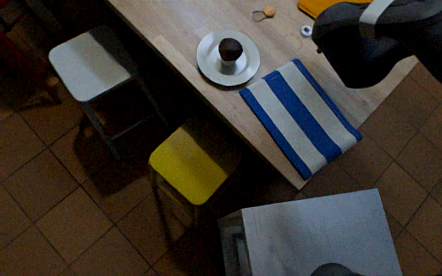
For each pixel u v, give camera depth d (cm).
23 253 149.4
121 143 170.8
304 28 94.8
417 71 207.5
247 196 169.6
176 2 93.6
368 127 190.6
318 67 92.2
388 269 74.0
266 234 73.3
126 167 167.2
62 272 148.8
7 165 160.8
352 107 89.4
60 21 145.6
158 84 183.9
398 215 175.9
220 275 156.2
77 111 173.5
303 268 72.0
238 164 107.5
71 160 165.2
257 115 84.7
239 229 149.4
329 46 56.2
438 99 202.7
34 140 166.1
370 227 76.6
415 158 187.9
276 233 73.7
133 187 164.4
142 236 157.7
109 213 159.3
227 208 166.4
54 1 188.9
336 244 74.5
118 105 177.2
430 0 40.5
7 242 150.1
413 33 41.4
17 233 151.7
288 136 83.6
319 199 77.3
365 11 47.2
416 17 40.4
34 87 175.0
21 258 148.7
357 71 57.5
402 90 201.6
